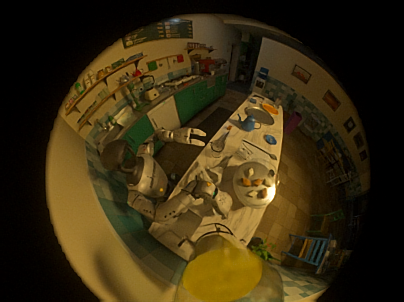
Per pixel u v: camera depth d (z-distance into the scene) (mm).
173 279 231
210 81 1526
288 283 310
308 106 1411
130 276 124
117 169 226
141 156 394
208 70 1424
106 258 111
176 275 266
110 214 319
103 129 767
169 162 1643
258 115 818
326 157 1762
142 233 423
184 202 300
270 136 700
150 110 958
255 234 1237
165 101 1097
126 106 919
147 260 256
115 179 756
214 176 549
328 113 922
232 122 752
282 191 1467
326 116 1062
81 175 248
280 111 923
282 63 838
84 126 428
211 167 602
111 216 315
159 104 1047
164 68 924
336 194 1345
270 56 845
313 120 1450
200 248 192
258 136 705
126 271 132
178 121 1657
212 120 2009
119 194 594
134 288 90
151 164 426
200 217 496
